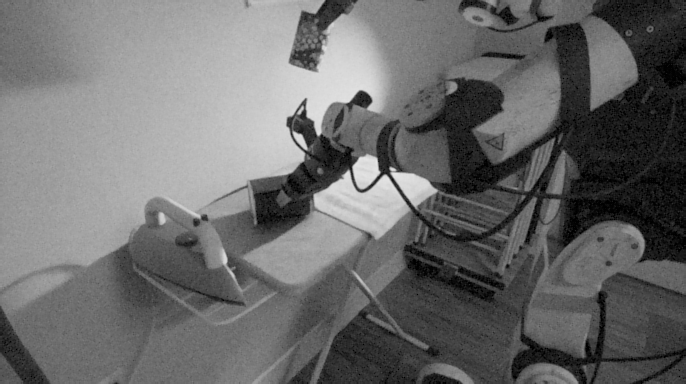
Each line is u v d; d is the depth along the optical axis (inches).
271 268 32.08
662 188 26.08
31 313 31.72
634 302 79.63
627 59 16.59
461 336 71.86
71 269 33.17
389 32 59.35
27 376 24.87
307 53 37.04
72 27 28.53
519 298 80.36
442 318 75.57
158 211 32.08
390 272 82.86
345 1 35.21
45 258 31.39
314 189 34.63
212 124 39.89
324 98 52.07
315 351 67.68
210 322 28.14
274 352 59.36
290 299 58.75
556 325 33.40
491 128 17.90
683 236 26.24
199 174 40.35
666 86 18.54
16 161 28.17
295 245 34.80
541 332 34.18
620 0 16.97
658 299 80.42
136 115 33.79
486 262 81.08
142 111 34.09
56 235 31.55
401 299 79.87
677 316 76.46
